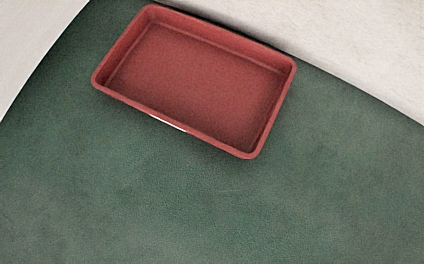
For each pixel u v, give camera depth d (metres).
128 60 0.673
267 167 0.608
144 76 0.661
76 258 0.539
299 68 0.682
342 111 0.652
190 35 0.697
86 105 0.640
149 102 0.642
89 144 0.613
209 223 0.571
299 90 0.664
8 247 0.535
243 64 0.677
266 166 0.609
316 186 0.598
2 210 0.559
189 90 0.653
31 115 0.629
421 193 0.596
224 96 0.651
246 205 0.584
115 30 0.703
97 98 0.645
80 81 0.658
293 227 0.572
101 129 0.624
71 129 0.622
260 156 0.615
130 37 0.663
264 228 0.571
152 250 0.552
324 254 0.555
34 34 0.533
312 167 0.611
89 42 0.691
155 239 0.559
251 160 0.612
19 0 0.453
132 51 0.681
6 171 0.586
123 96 0.593
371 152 0.624
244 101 0.648
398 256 0.551
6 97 0.535
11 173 0.586
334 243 0.562
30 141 0.610
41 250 0.539
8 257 0.528
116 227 0.563
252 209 0.582
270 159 0.614
